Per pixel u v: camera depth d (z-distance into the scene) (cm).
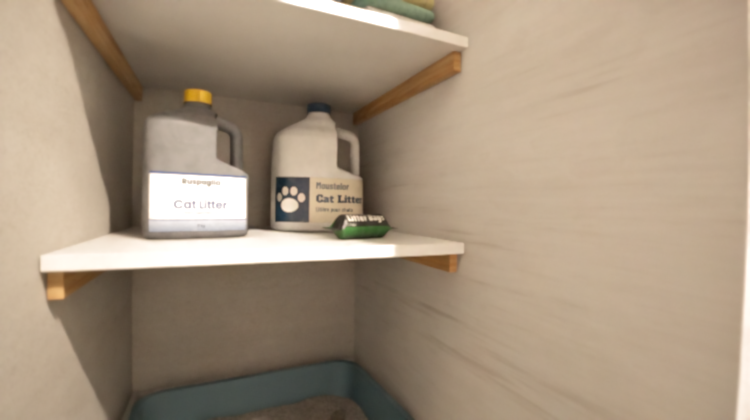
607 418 39.3
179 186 57.7
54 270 39.0
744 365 29.3
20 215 34.8
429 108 73.4
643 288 36.3
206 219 60.1
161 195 56.5
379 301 94.0
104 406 62.9
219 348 94.4
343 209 81.0
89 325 55.5
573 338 43.4
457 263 64.5
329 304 106.9
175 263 44.1
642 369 36.1
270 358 100.0
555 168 46.2
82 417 51.8
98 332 60.0
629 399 37.2
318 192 78.7
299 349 103.4
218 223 61.2
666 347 34.2
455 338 64.7
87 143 53.8
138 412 71.3
